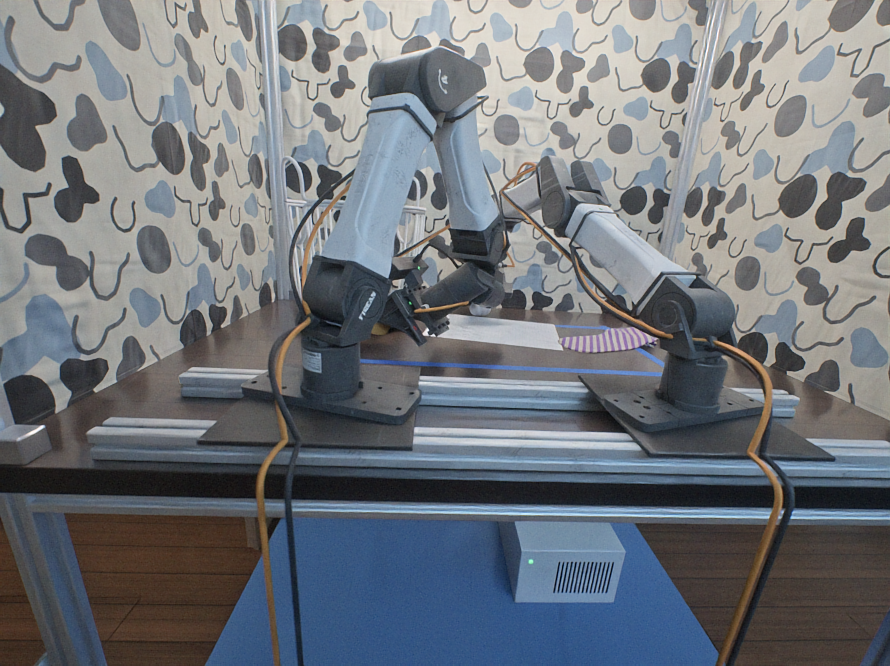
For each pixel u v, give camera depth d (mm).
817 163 677
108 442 358
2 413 355
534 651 816
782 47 756
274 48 896
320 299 403
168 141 601
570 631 861
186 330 668
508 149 1005
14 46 376
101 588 1117
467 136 514
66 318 445
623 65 960
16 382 393
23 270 395
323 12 901
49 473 351
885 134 574
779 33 764
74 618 428
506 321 975
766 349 764
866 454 402
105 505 376
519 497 382
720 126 917
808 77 700
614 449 385
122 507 376
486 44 934
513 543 956
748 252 819
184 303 659
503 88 963
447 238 1063
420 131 432
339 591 920
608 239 536
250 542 1279
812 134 688
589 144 1010
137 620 1039
